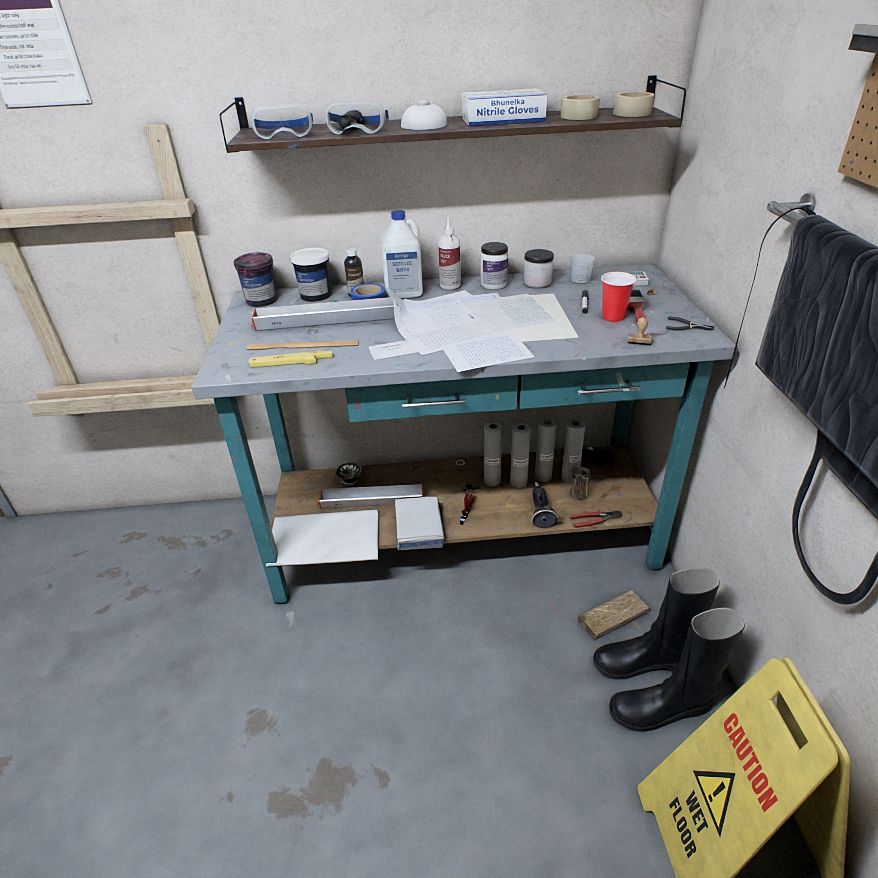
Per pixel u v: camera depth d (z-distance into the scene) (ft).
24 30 5.243
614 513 6.914
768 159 4.765
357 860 4.868
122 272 6.518
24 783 5.441
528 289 6.423
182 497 8.339
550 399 5.605
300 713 5.873
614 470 7.581
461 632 6.539
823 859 4.432
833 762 3.445
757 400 5.176
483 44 5.597
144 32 5.337
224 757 5.562
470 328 5.735
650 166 6.339
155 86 5.574
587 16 5.539
